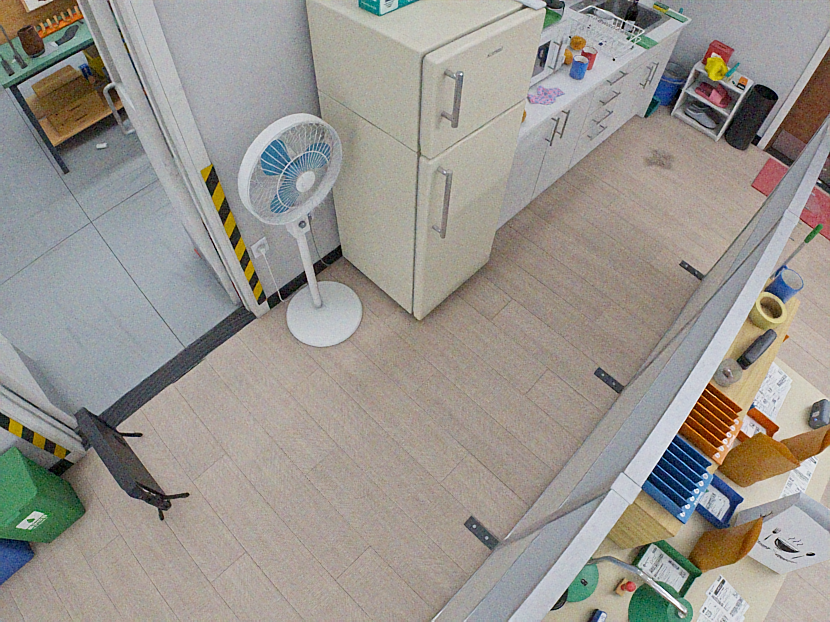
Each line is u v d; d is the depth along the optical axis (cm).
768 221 151.5
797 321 259.7
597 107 264.4
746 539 111.1
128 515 193.5
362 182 199.9
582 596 117.8
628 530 115.8
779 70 299.5
